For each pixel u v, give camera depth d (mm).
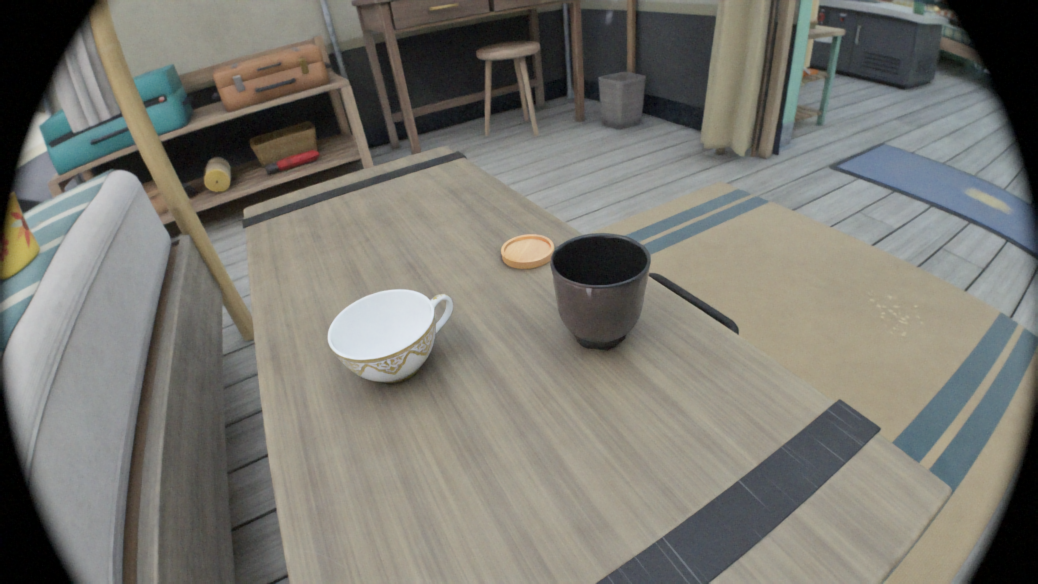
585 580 281
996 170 1653
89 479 401
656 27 2145
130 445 514
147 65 1791
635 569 281
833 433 338
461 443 375
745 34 1555
